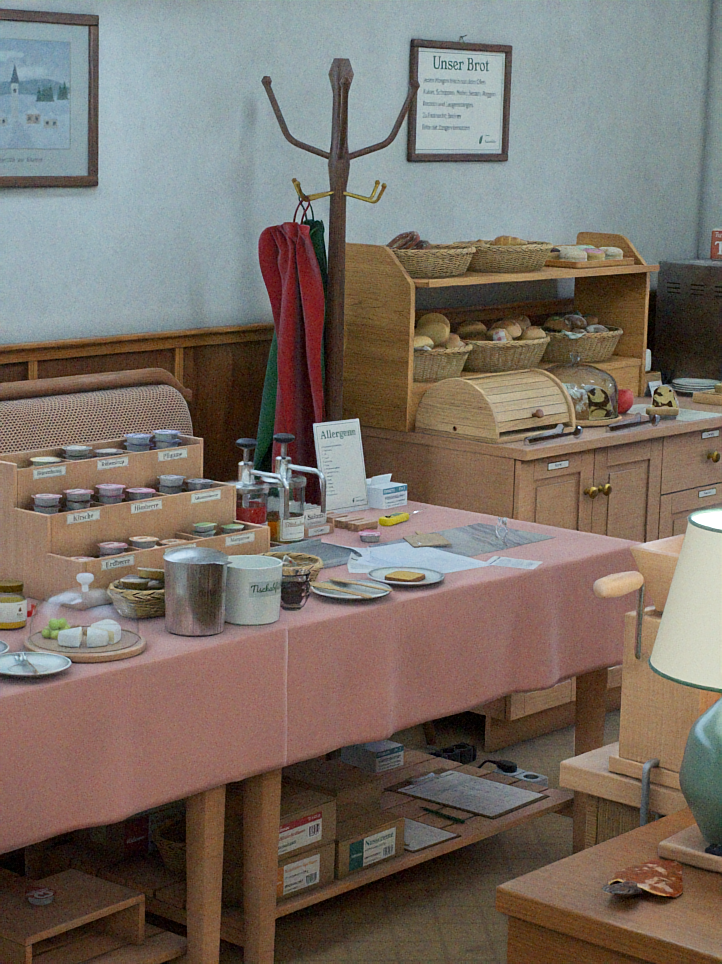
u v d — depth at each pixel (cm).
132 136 539.2
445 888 478.8
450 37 628.0
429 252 587.9
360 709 419.7
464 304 649.6
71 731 362.5
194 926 403.2
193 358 564.8
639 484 607.9
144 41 538.1
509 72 648.2
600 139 691.5
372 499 522.6
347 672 416.3
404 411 585.8
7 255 514.0
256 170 574.2
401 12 610.2
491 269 617.3
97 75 525.5
